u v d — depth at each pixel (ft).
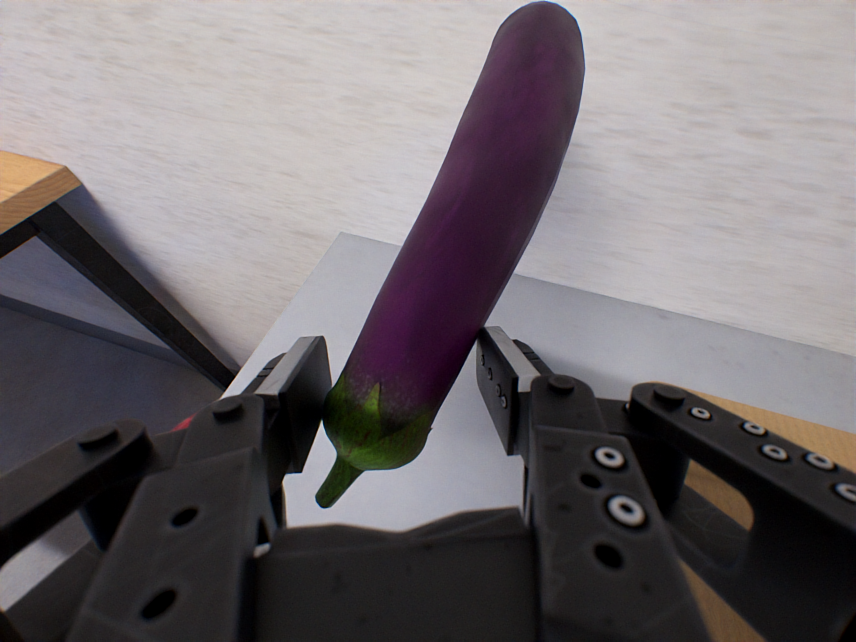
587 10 0.600
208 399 3.546
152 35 0.872
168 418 3.414
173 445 0.200
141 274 2.099
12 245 1.423
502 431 0.276
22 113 1.255
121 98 1.063
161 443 0.202
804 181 0.704
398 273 0.321
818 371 0.968
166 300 2.321
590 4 0.593
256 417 0.197
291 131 0.976
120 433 0.186
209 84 0.935
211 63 0.885
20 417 3.364
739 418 0.183
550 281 1.136
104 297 2.670
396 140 0.902
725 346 1.007
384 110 0.848
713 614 0.635
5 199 1.285
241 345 2.597
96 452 0.171
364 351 0.301
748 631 0.623
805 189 0.714
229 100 0.956
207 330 2.558
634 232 0.907
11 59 1.070
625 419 0.212
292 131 0.975
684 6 0.562
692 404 0.197
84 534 2.824
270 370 0.291
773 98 0.618
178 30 0.842
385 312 0.307
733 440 0.166
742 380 0.942
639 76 0.650
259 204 1.264
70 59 1.004
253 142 1.047
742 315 1.014
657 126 0.705
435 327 0.297
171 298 2.265
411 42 0.717
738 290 0.951
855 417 0.889
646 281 1.020
